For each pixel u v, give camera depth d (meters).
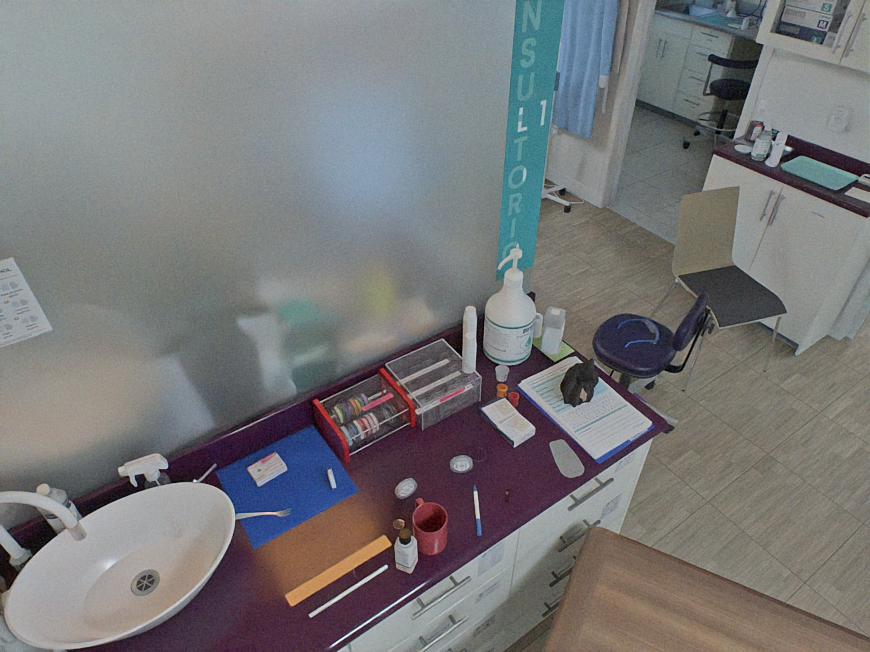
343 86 1.261
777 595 2.318
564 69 4.122
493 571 1.633
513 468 1.618
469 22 1.354
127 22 0.983
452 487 1.571
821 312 3.164
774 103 3.250
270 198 1.303
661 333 2.742
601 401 1.779
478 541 1.455
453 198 1.617
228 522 1.342
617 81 4.025
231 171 1.220
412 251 1.635
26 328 1.151
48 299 1.146
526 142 1.663
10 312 1.118
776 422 2.979
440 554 1.429
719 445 2.867
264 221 1.324
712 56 4.902
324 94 1.247
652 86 5.884
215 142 1.170
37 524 1.374
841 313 3.386
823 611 2.273
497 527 1.484
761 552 2.453
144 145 1.098
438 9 1.293
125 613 1.295
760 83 3.259
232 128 1.174
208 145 1.165
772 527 2.540
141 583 1.344
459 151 1.541
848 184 2.951
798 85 3.118
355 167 1.386
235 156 1.208
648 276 3.908
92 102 1.015
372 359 1.777
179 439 1.516
